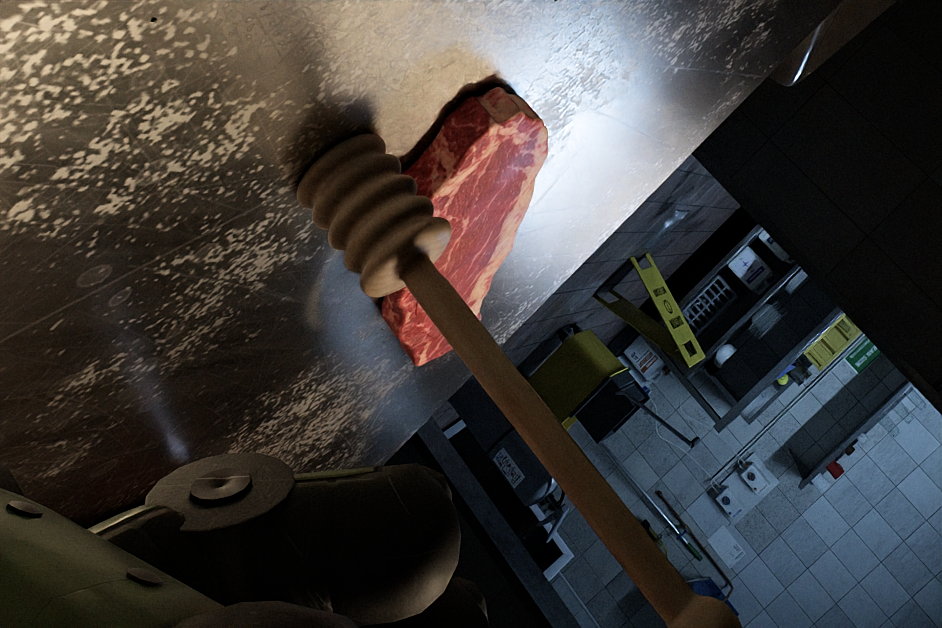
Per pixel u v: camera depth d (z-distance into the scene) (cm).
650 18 26.2
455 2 18.6
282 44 15.8
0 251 14.7
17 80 12.5
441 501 10.0
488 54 21.1
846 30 127.0
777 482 667.8
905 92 307.6
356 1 16.4
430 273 18.6
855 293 301.0
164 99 14.8
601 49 25.4
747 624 658.2
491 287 34.2
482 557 325.7
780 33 36.4
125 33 13.2
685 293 716.9
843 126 312.2
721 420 622.0
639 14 25.5
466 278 27.5
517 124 22.3
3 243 14.6
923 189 300.0
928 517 632.7
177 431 24.2
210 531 9.2
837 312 610.3
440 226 18.8
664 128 34.8
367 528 9.6
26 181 14.0
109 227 16.1
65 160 14.2
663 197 478.2
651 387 712.0
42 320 16.7
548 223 33.4
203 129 16.0
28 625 5.1
